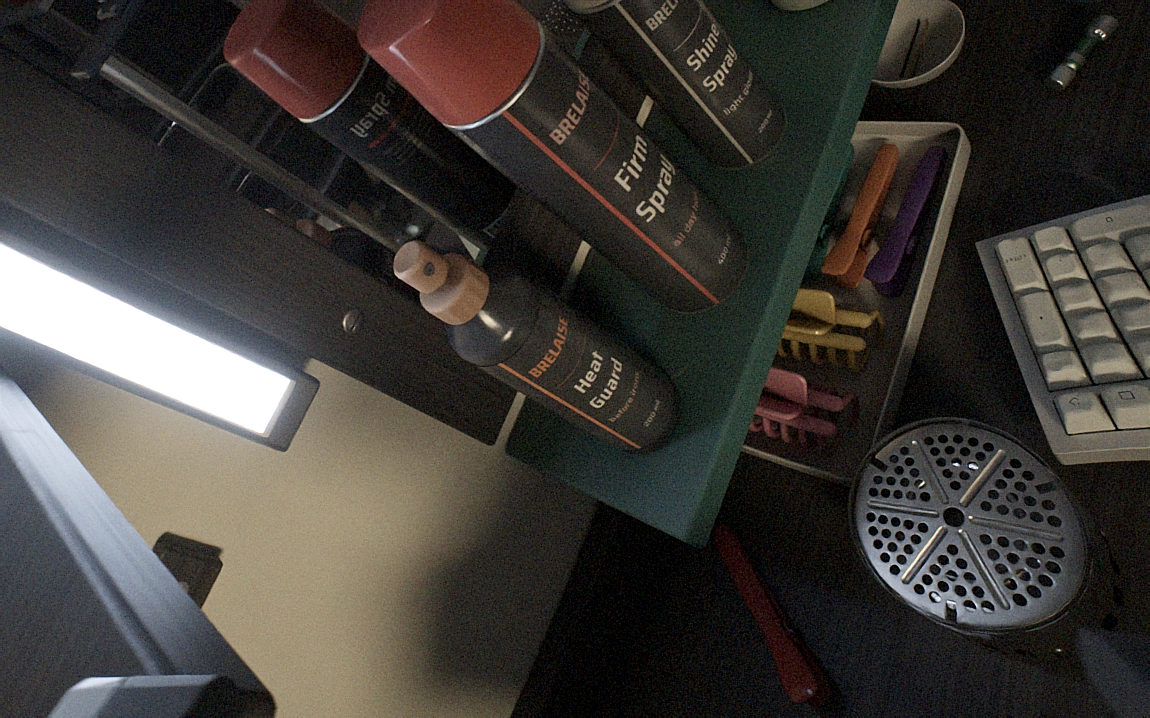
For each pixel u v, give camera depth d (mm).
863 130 596
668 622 522
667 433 403
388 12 309
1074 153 501
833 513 490
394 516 428
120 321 296
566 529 516
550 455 448
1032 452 384
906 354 495
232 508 368
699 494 383
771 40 494
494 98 313
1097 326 420
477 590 471
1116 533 405
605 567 512
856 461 494
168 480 348
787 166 442
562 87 326
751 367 400
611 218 368
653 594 538
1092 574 354
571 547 521
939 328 503
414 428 431
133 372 301
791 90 465
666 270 399
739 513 528
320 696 407
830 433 480
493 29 303
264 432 338
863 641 446
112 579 144
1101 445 399
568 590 514
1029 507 371
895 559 395
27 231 306
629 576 529
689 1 388
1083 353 418
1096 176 487
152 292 337
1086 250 442
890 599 448
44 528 164
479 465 463
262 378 334
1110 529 407
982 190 528
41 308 279
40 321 279
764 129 441
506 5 310
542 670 498
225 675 127
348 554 411
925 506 398
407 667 442
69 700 73
